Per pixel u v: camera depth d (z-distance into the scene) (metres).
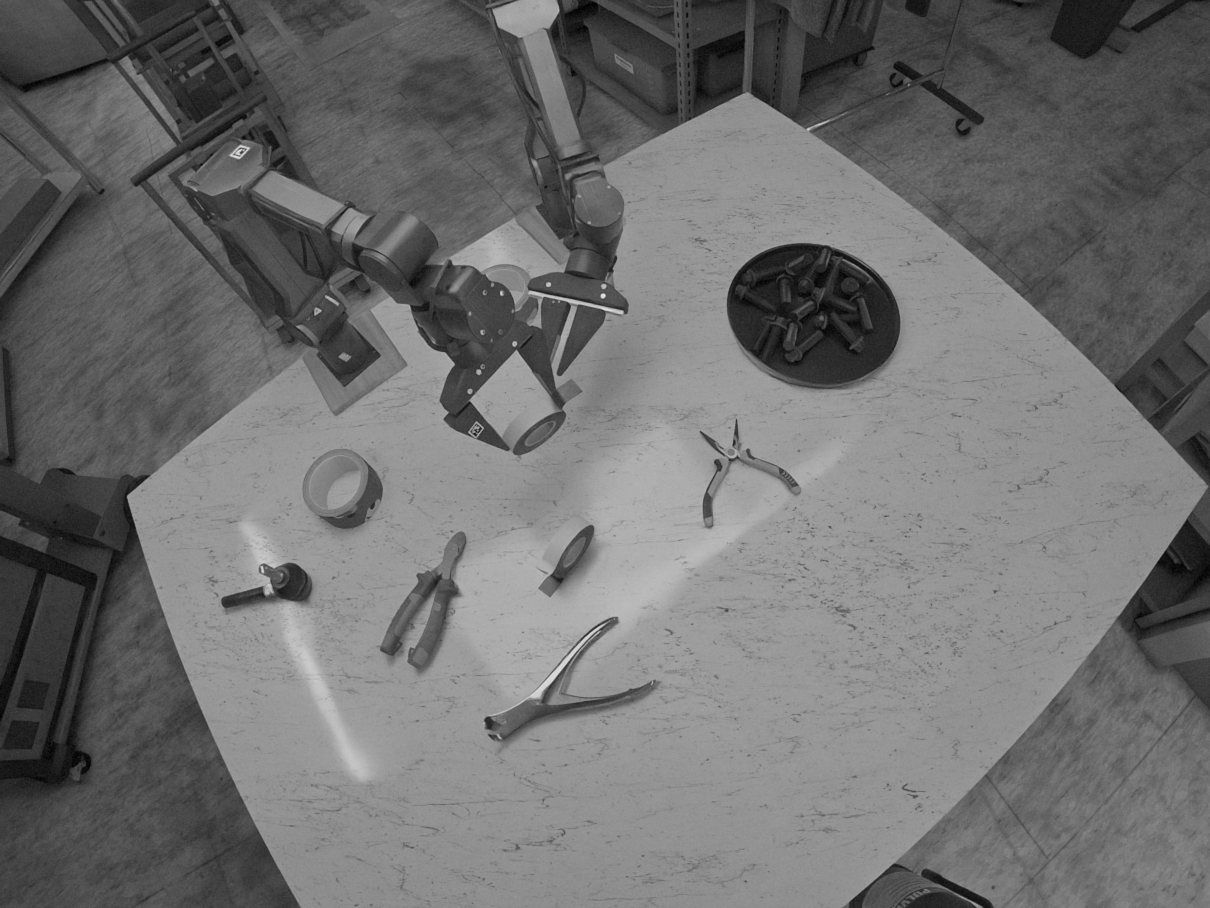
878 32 2.583
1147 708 1.369
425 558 0.876
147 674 1.703
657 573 0.836
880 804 0.691
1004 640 0.747
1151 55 2.427
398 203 2.354
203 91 2.055
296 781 0.767
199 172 0.598
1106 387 0.868
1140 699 1.382
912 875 0.993
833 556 0.819
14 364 2.347
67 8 3.143
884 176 2.174
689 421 0.917
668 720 0.762
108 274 2.477
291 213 0.568
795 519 0.845
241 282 2.299
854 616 0.786
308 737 0.791
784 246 1.003
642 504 0.876
